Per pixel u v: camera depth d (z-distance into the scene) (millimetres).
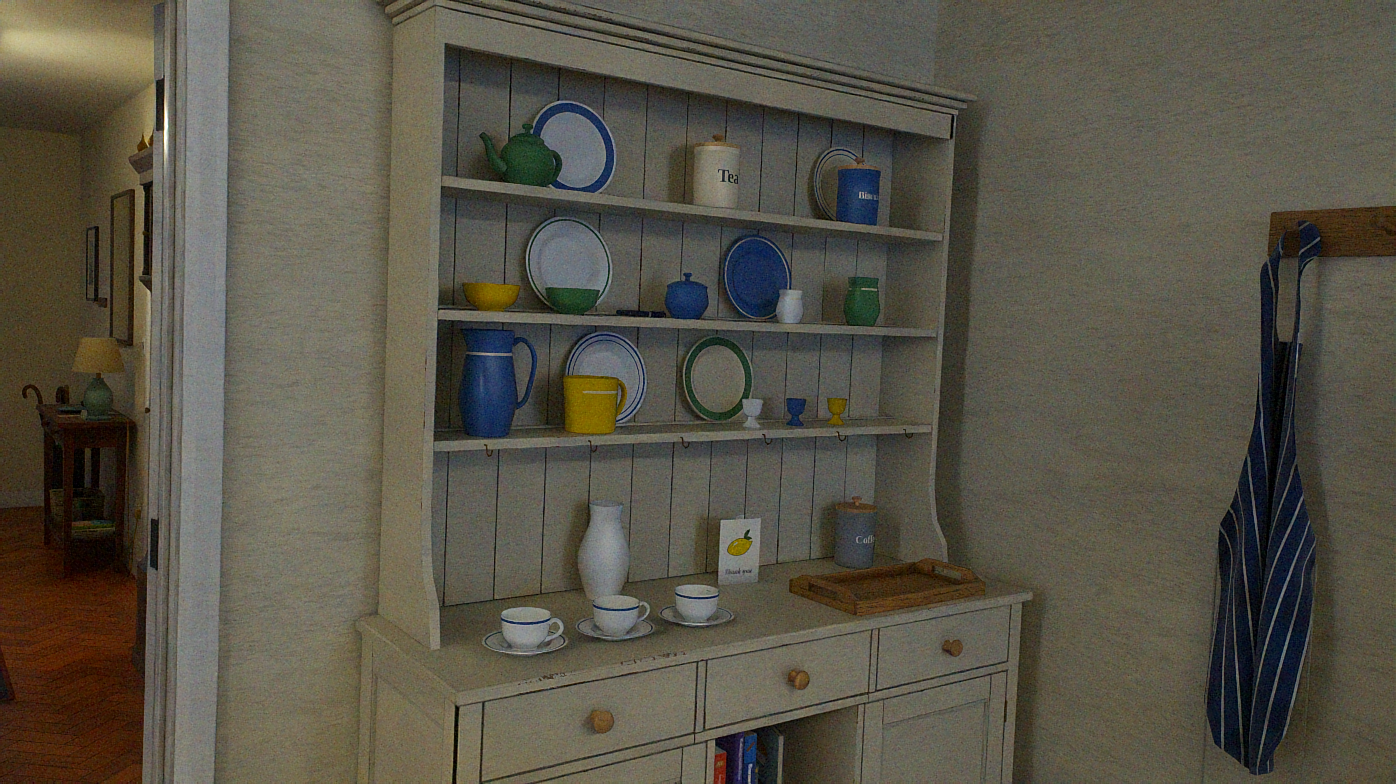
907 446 2816
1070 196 2603
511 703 1819
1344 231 2100
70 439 5624
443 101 2138
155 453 2050
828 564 2753
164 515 1963
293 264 2013
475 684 1778
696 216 2328
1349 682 2111
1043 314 2663
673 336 2495
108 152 6528
